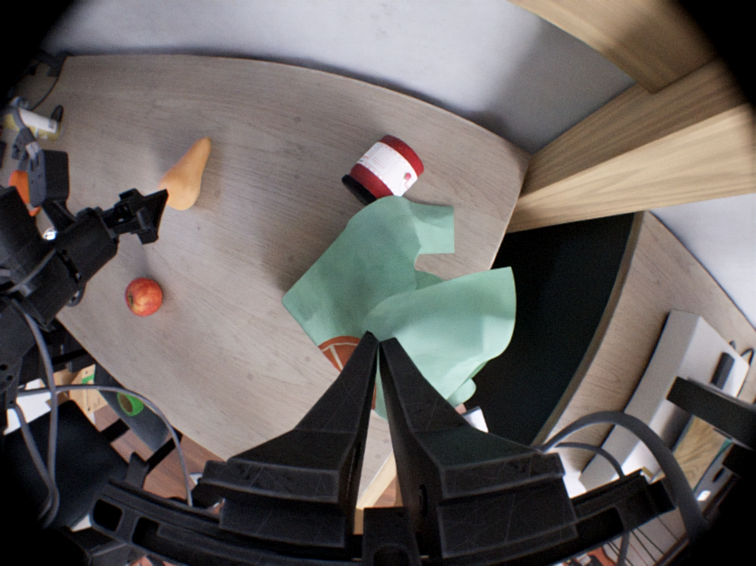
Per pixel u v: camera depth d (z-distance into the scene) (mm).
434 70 291
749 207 138
